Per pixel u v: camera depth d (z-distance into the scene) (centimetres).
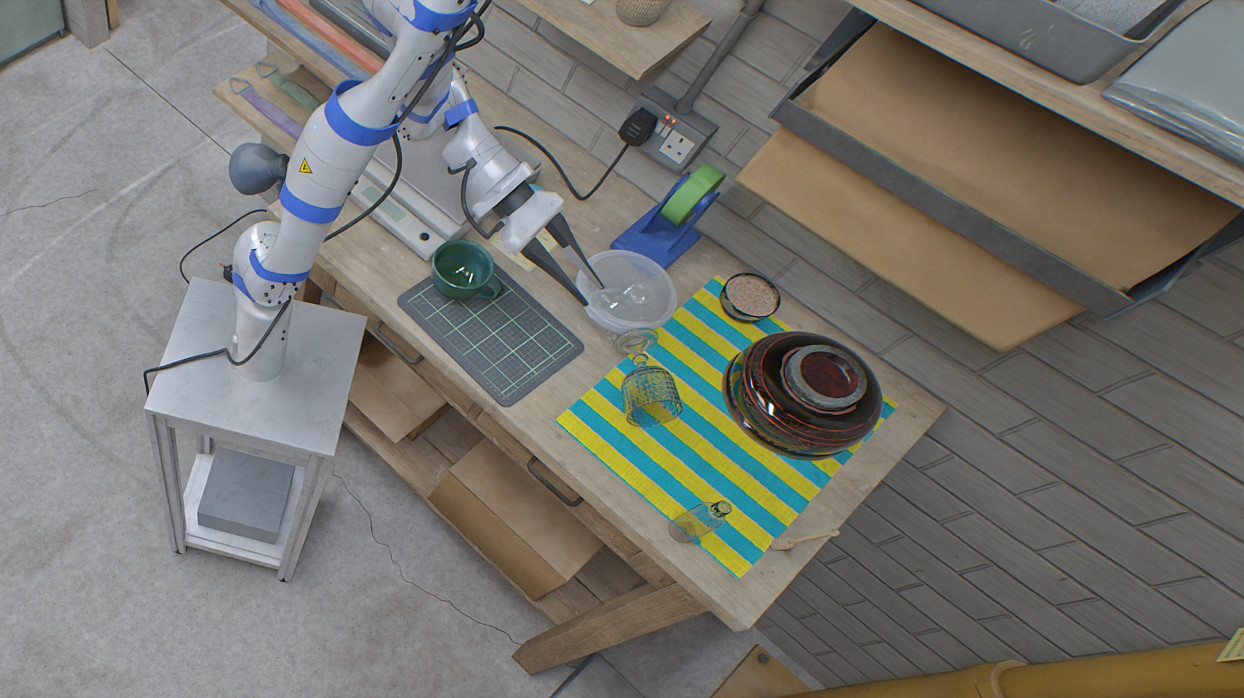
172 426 138.5
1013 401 126.4
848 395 125.6
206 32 301.1
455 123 109.0
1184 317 105.4
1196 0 85.7
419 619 209.3
